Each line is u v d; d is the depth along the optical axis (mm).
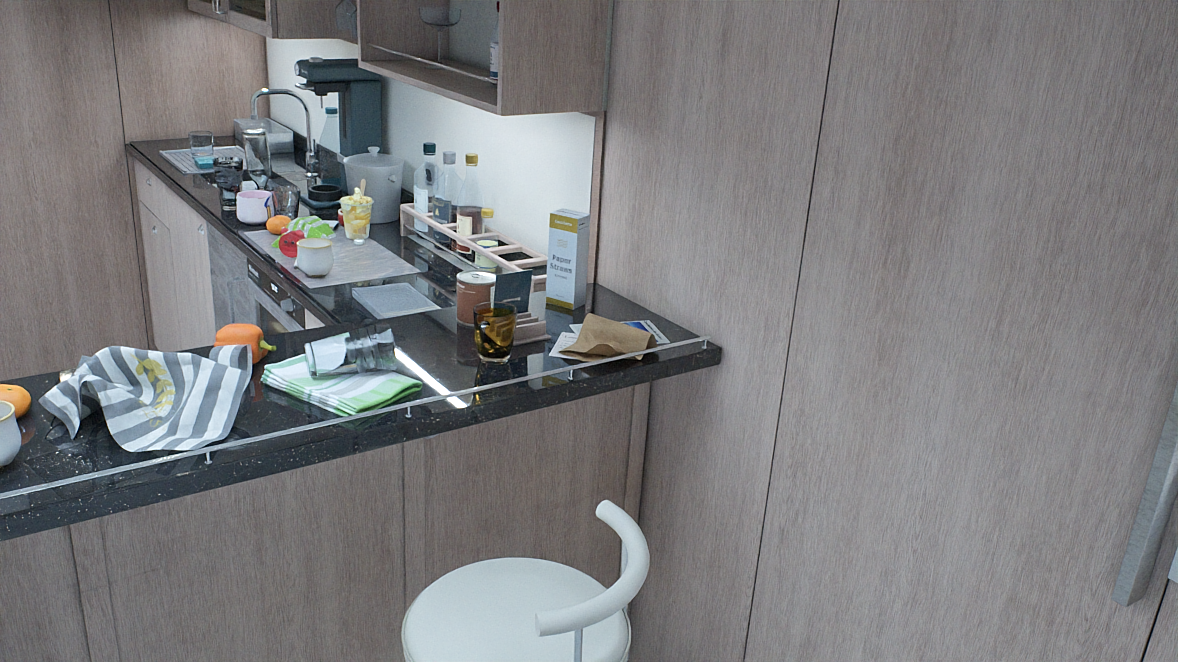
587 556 2341
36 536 1593
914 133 1580
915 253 1617
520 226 2602
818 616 1948
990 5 1438
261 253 2679
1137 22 1277
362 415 1620
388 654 2096
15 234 3720
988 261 1511
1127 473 1390
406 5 2634
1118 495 1406
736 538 2113
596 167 2284
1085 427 1429
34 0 3503
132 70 3755
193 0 3711
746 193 1911
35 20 3525
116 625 1723
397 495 1969
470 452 2036
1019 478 1531
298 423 1631
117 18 3668
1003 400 1531
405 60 2673
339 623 1995
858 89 1654
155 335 4100
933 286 1599
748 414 2015
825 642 1945
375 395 1710
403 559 2032
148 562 1717
